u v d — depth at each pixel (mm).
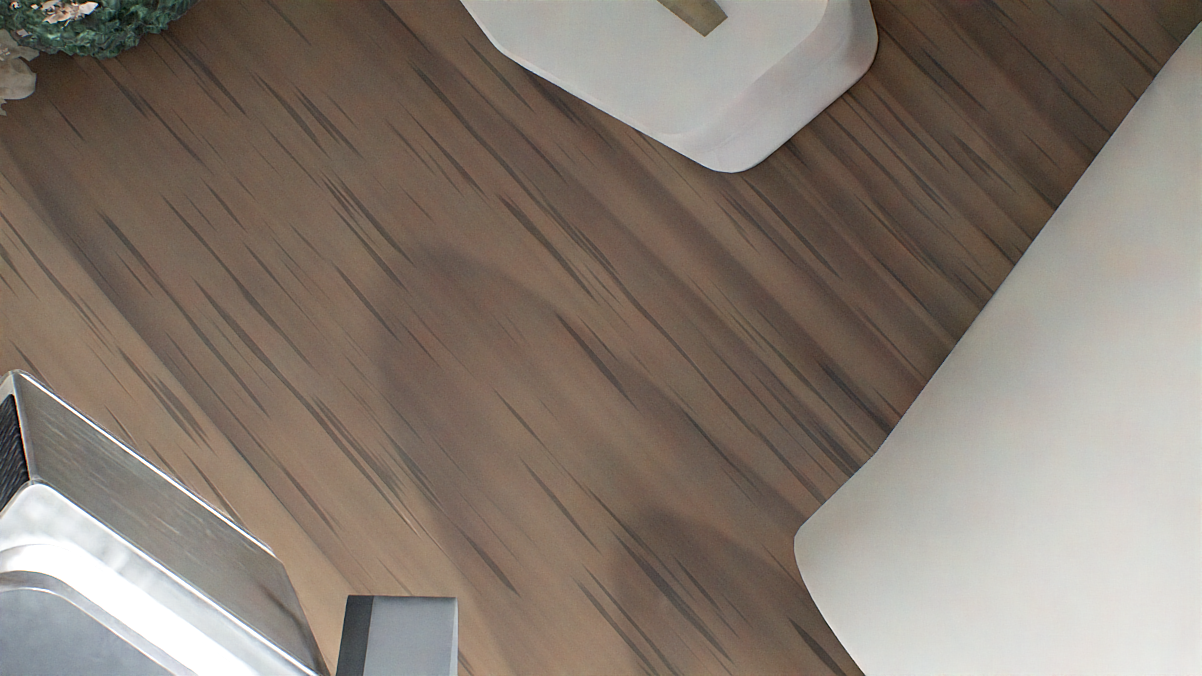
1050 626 351
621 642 430
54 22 441
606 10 416
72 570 180
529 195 445
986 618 354
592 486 435
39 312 469
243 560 201
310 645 192
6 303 471
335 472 448
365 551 445
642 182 439
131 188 467
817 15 405
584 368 438
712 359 432
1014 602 353
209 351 458
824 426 425
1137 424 345
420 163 451
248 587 195
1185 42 364
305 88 459
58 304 468
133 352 463
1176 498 344
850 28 422
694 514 429
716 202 435
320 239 455
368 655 186
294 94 460
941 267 422
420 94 453
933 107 426
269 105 461
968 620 355
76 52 449
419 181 451
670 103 411
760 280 431
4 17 446
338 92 457
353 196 454
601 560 433
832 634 420
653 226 437
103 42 444
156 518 193
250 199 460
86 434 202
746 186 434
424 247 449
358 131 455
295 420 452
